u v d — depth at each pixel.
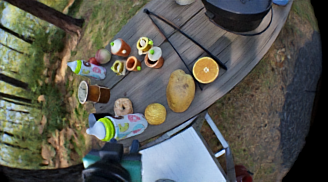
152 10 0.486
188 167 0.246
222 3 0.188
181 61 0.342
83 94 0.446
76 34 3.692
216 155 0.564
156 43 0.419
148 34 0.457
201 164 0.228
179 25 0.380
